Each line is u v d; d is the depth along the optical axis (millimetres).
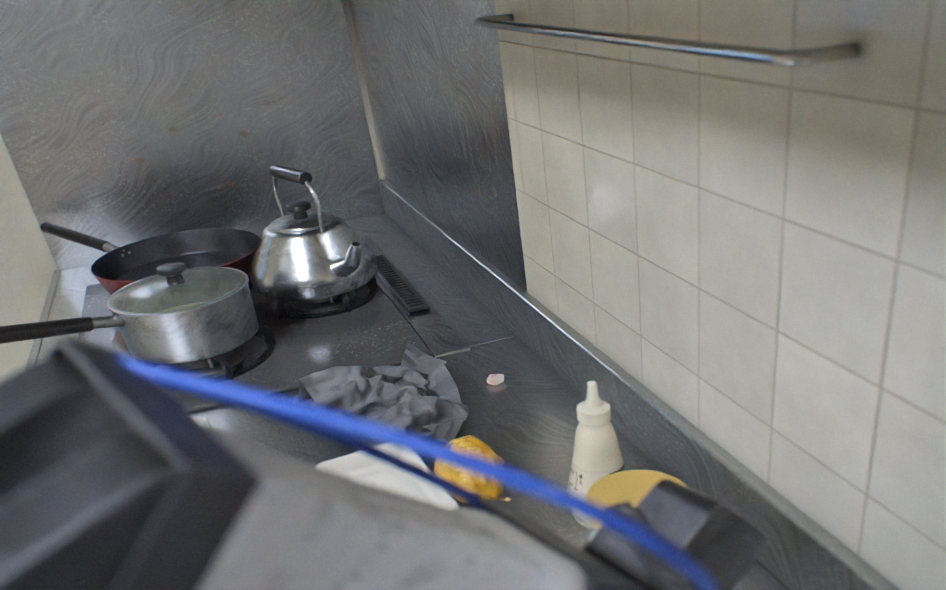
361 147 1710
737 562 422
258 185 1677
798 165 540
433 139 1322
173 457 194
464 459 235
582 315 957
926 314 476
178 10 1494
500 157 1059
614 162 776
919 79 434
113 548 185
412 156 1480
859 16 459
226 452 211
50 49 1457
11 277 1606
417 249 1552
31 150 1517
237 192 1669
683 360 762
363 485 290
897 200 472
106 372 236
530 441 919
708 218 656
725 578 419
